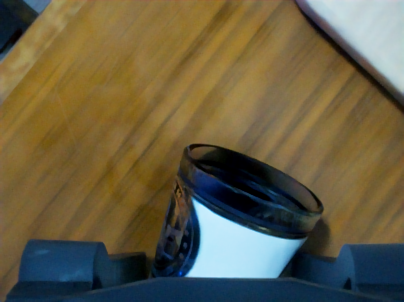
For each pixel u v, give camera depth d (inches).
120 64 10.63
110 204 10.98
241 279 6.45
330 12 10.46
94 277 8.05
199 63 10.87
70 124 10.64
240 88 11.07
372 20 10.60
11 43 36.87
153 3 10.57
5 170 10.57
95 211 10.96
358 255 8.09
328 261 9.20
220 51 10.90
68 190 10.81
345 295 6.42
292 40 11.10
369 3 10.54
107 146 10.81
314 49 11.20
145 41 10.64
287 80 11.20
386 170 11.83
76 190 10.84
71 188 10.82
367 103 11.55
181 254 9.89
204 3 10.72
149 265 11.29
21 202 10.70
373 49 10.68
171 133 10.98
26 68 10.40
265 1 10.90
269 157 11.37
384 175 11.84
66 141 10.67
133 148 10.90
